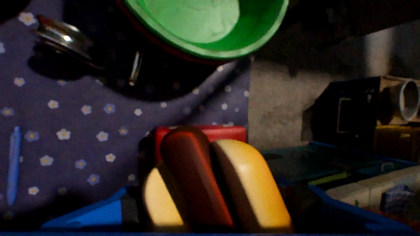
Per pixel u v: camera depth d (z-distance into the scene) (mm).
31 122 298
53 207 318
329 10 1676
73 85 317
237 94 456
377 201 710
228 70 440
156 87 374
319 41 1652
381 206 726
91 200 341
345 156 1228
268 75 1440
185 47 241
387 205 723
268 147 1494
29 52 290
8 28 279
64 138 317
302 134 1649
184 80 398
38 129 302
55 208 319
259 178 66
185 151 68
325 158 1173
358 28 1324
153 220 72
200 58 283
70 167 324
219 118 440
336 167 995
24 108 293
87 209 70
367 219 60
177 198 79
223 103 441
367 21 1262
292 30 1508
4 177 289
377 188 702
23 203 301
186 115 405
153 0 300
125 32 344
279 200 71
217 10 348
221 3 350
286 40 1490
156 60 371
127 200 78
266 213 64
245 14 360
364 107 1488
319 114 1627
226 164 68
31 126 298
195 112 413
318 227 76
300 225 76
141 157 372
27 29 287
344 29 1785
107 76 337
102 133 341
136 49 354
